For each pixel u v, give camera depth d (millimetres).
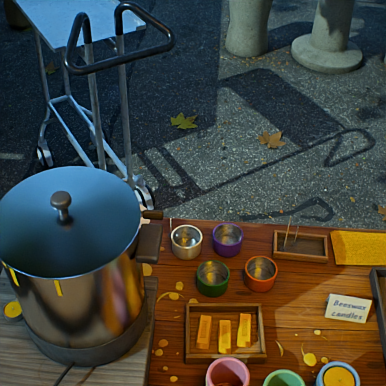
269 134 2828
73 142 2311
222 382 974
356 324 1081
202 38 3620
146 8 3981
